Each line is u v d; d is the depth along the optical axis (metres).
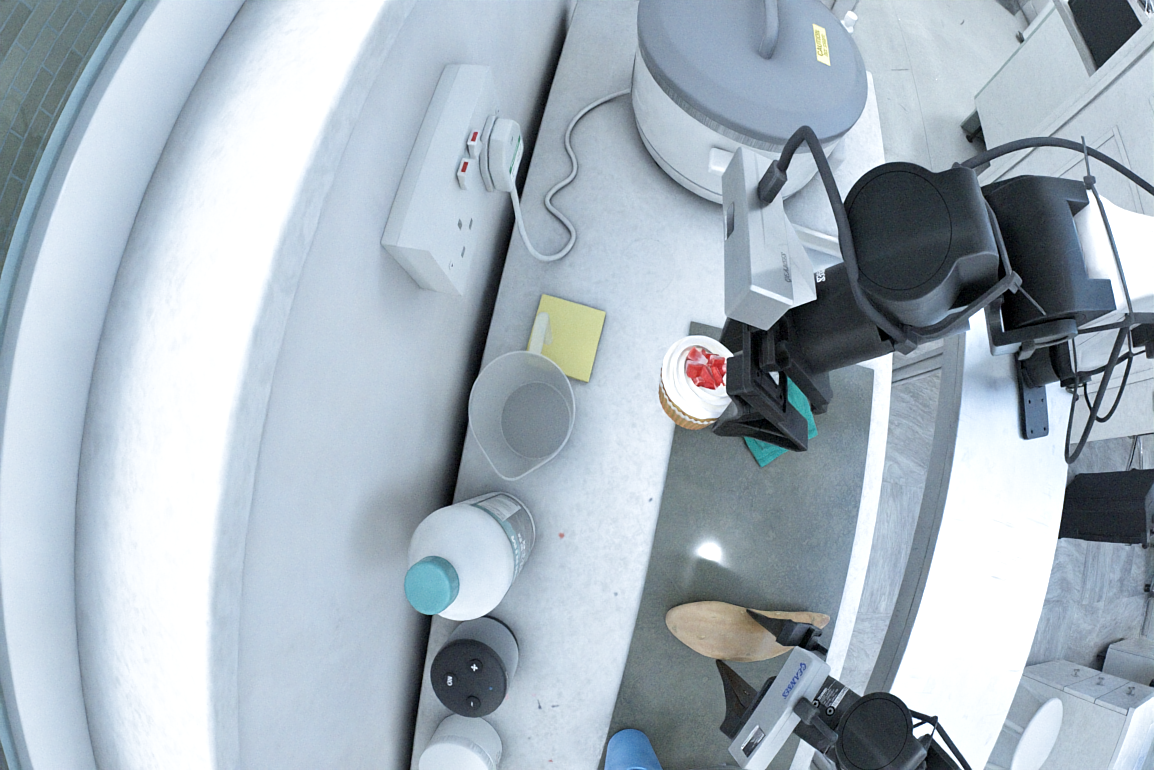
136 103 0.146
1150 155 0.401
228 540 0.148
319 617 0.269
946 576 0.416
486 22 0.357
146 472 0.145
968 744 0.364
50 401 0.129
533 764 0.449
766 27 0.351
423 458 0.447
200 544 0.139
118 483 0.145
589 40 0.598
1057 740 0.661
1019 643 0.382
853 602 0.459
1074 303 0.121
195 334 0.153
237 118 0.170
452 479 0.564
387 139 0.260
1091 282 0.117
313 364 0.236
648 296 0.531
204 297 0.155
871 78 0.573
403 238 0.284
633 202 0.551
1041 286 0.135
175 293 0.157
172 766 0.122
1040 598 0.389
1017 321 0.151
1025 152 0.992
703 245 0.537
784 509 0.481
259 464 0.197
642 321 0.527
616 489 0.499
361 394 0.299
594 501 0.498
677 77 0.389
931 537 0.437
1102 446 1.208
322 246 0.223
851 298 0.221
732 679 0.386
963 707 0.378
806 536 0.474
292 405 0.221
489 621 0.459
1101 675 0.698
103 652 0.132
